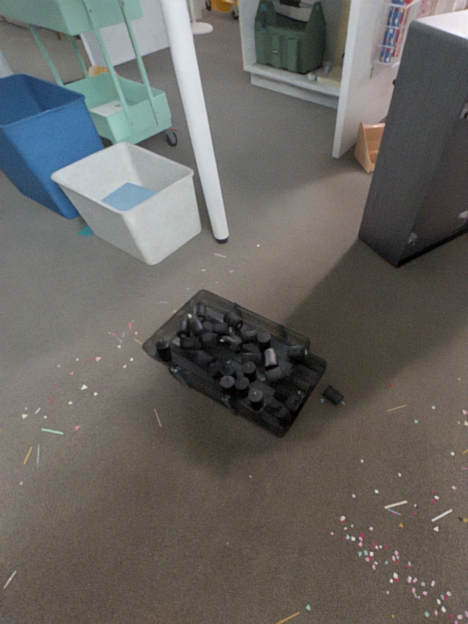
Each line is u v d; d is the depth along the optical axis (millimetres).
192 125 765
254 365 686
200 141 794
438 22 632
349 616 551
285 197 1235
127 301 928
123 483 659
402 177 833
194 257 1037
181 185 928
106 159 1013
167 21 611
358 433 729
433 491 665
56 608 547
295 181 1299
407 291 977
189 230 1056
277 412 689
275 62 1705
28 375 790
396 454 705
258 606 555
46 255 1026
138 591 563
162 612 548
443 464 695
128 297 937
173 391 775
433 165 746
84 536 606
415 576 584
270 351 725
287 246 1078
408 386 798
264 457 694
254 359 716
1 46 2108
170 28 619
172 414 743
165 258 1032
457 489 668
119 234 951
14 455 684
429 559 599
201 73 1928
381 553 603
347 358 839
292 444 711
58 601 553
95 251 1042
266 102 1718
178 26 616
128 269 1000
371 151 1355
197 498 647
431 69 650
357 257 1056
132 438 710
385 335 883
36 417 731
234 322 769
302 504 645
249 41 1698
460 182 888
